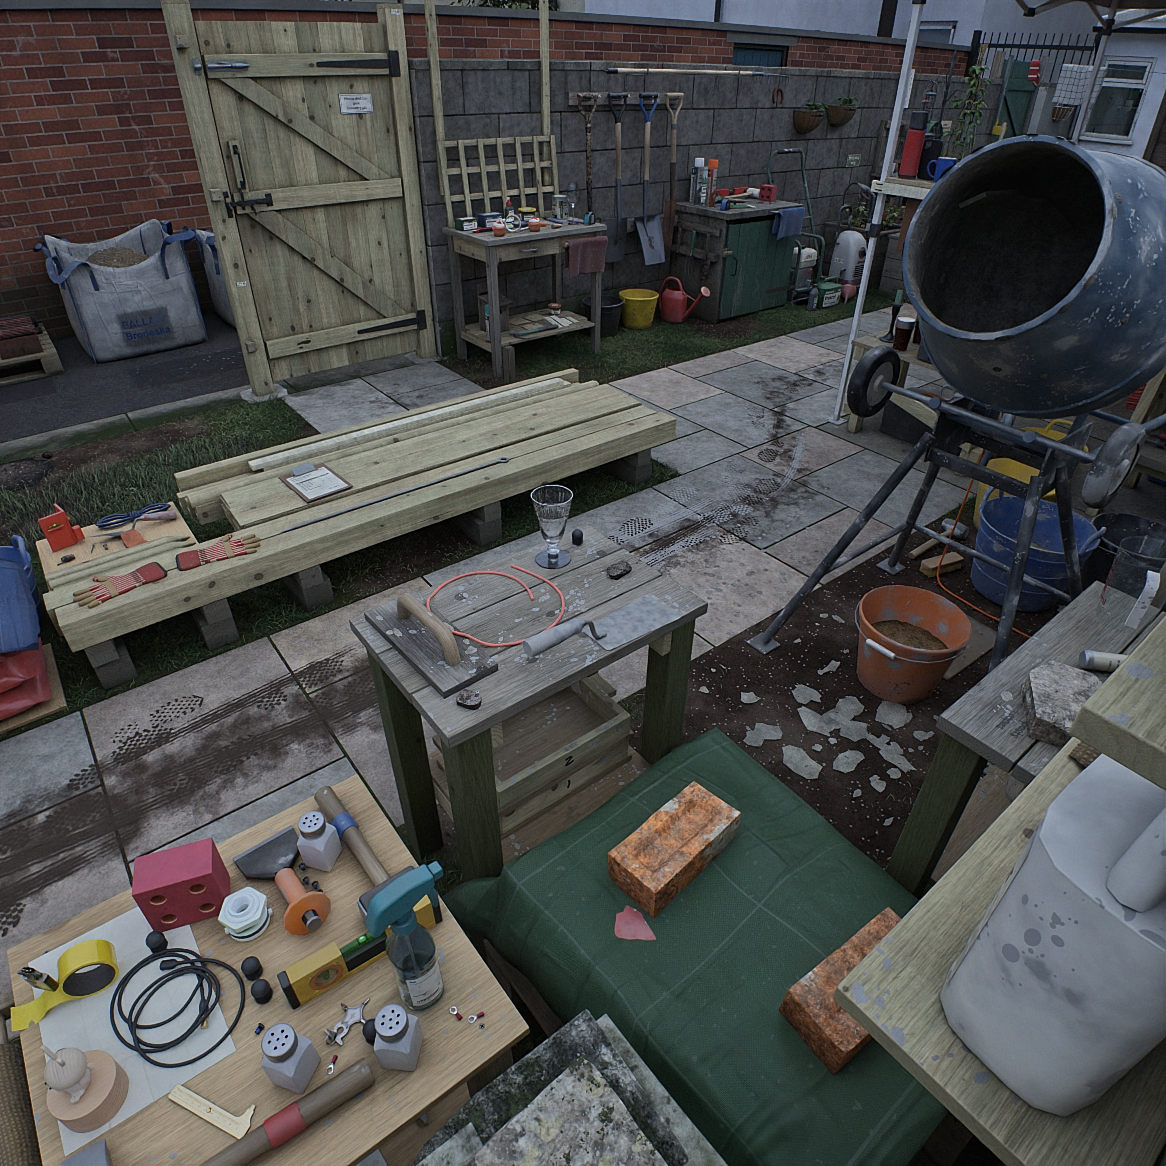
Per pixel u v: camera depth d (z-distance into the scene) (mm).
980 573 2616
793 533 2996
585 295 5171
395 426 3110
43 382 4357
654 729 1606
